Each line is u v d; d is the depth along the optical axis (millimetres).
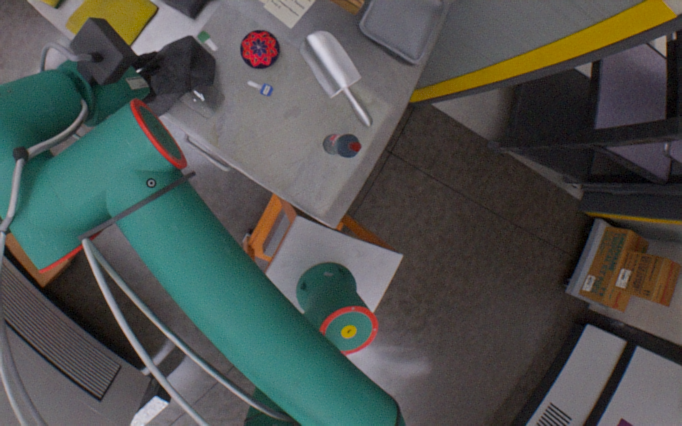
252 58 608
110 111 386
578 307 867
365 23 682
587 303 861
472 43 814
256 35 617
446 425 717
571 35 533
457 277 1098
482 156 1321
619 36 430
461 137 1369
